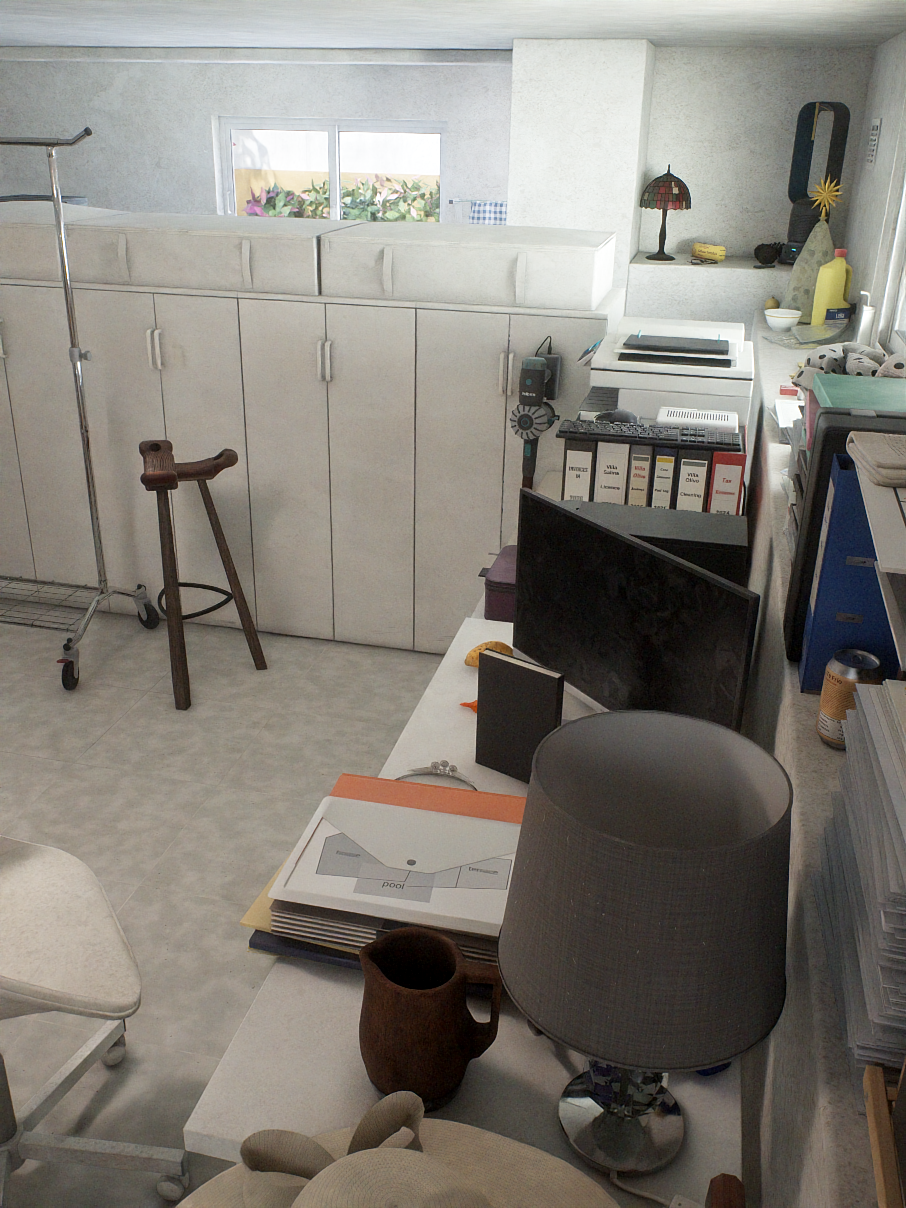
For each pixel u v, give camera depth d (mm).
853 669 1312
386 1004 1166
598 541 1775
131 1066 2186
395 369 3500
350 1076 1267
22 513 4064
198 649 3890
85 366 3760
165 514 3343
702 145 4835
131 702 3532
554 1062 1291
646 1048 980
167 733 3360
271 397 3641
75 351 3396
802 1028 1009
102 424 3834
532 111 4484
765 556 2216
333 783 3126
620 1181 1148
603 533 1759
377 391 3544
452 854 1492
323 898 1406
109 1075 2164
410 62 5226
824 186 4114
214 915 2602
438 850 1500
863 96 4615
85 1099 2111
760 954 984
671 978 956
